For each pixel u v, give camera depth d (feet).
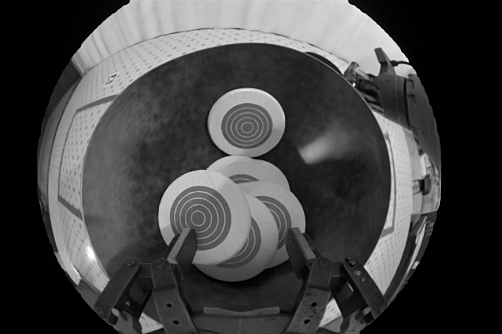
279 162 0.708
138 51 1.035
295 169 0.668
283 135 0.648
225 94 0.498
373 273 0.727
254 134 0.611
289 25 1.014
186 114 0.526
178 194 0.467
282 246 0.445
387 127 1.084
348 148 0.467
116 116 0.305
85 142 0.782
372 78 0.325
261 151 0.672
